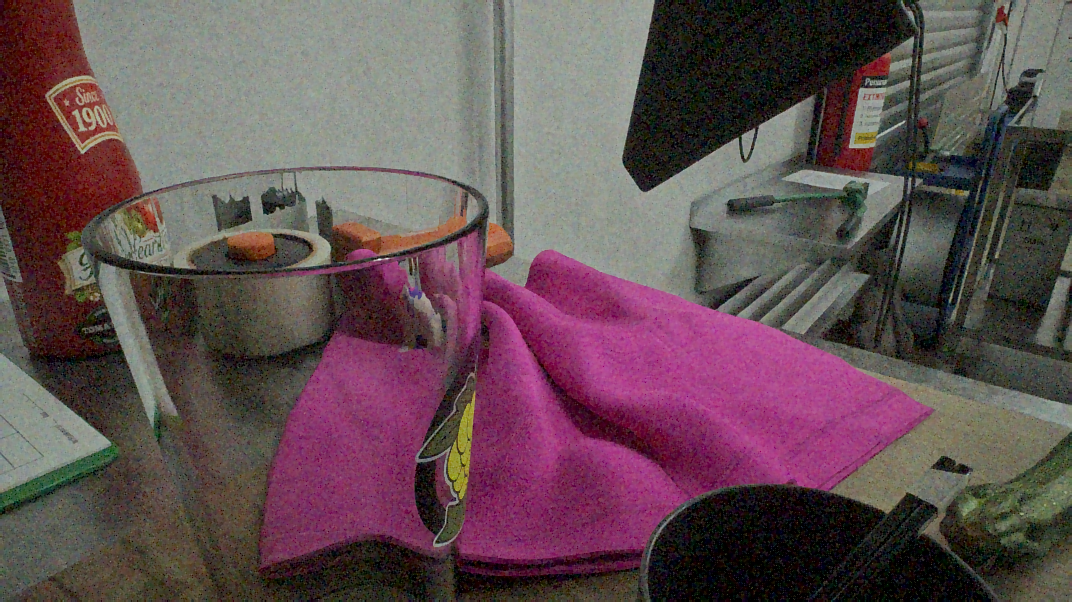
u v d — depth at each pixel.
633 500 0.279
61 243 0.383
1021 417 0.361
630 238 1.355
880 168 2.619
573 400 0.359
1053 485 0.268
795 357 0.411
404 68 0.806
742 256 1.595
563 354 0.357
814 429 0.334
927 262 2.341
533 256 1.107
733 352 0.402
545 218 1.107
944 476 0.196
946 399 0.376
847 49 0.173
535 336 0.376
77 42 0.380
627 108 1.226
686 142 0.197
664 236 1.475
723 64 0.186
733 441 0.293
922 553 0.182
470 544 0.263
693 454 0.300
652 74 0.192
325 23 0.710
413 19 0.799
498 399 0.332
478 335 0.173
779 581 0.210
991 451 0.333
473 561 0.253
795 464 0.315
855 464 0.319
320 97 0.726
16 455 0.317
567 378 0.346
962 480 0.194
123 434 0.341
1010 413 0.364
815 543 0.203
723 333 0.408
